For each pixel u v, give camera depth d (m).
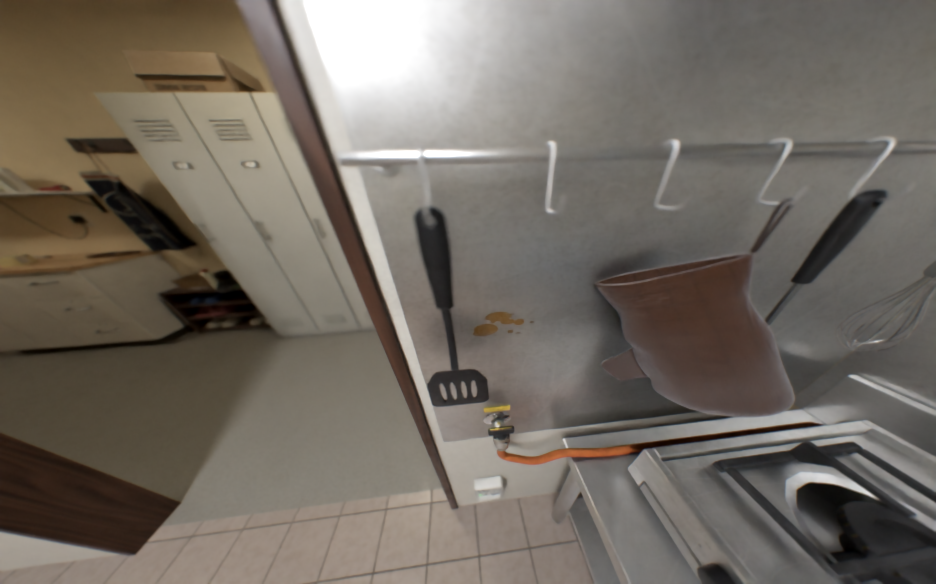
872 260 0.336
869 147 0.202
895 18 0.186
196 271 1.877
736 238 0.290
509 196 0.233
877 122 0.230
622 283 0.302
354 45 0.164
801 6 0.177
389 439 1.012
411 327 0.316
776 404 0.270
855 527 0.280
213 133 1.061
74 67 1.209
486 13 0.162
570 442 0.489
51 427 1.120
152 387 1.344
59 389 1.353
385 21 0.159
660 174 0.236
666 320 0.273
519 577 0.638
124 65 1.223
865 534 0.274
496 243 0.260
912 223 0.306
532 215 0.246
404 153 0.169
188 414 1.165
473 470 0.627
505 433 0.418
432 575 0.646
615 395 0.477
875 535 0.272
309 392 1.273
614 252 0.283
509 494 0.776
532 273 0.287
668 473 0.342
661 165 0.231
